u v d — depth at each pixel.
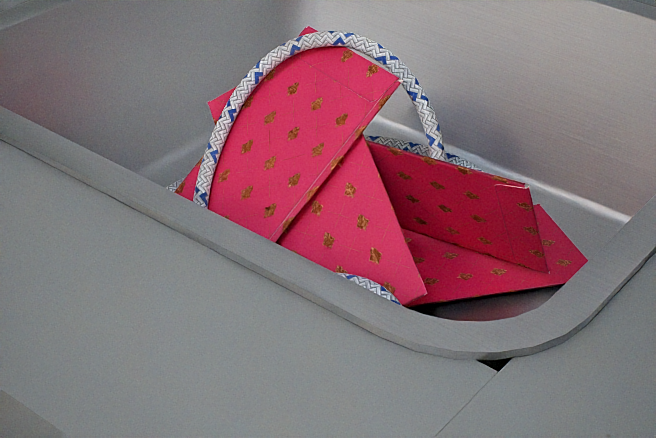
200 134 0.810
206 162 0.677
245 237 0.486
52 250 0.481
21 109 0.675
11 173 0.530
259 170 0.668
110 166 0.529
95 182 0.519
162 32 0.749
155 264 0.475
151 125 0.768
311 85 0.677
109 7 0.706
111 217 0.503
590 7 0.705
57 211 0.505
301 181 0.651
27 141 0.545
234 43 0.810
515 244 0.656
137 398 0.410
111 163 0.532
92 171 0.525
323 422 0.402
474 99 0.783
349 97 0.661
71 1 0.681
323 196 0.652
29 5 0.672
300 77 0.684
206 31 0.783
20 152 0.545
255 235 0.488
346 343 0.438
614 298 0.466
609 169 0.738
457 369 0.427
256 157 0.674
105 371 0.421
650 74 0.696
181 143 0.797
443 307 0.666
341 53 0.677
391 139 0.805
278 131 0.674
